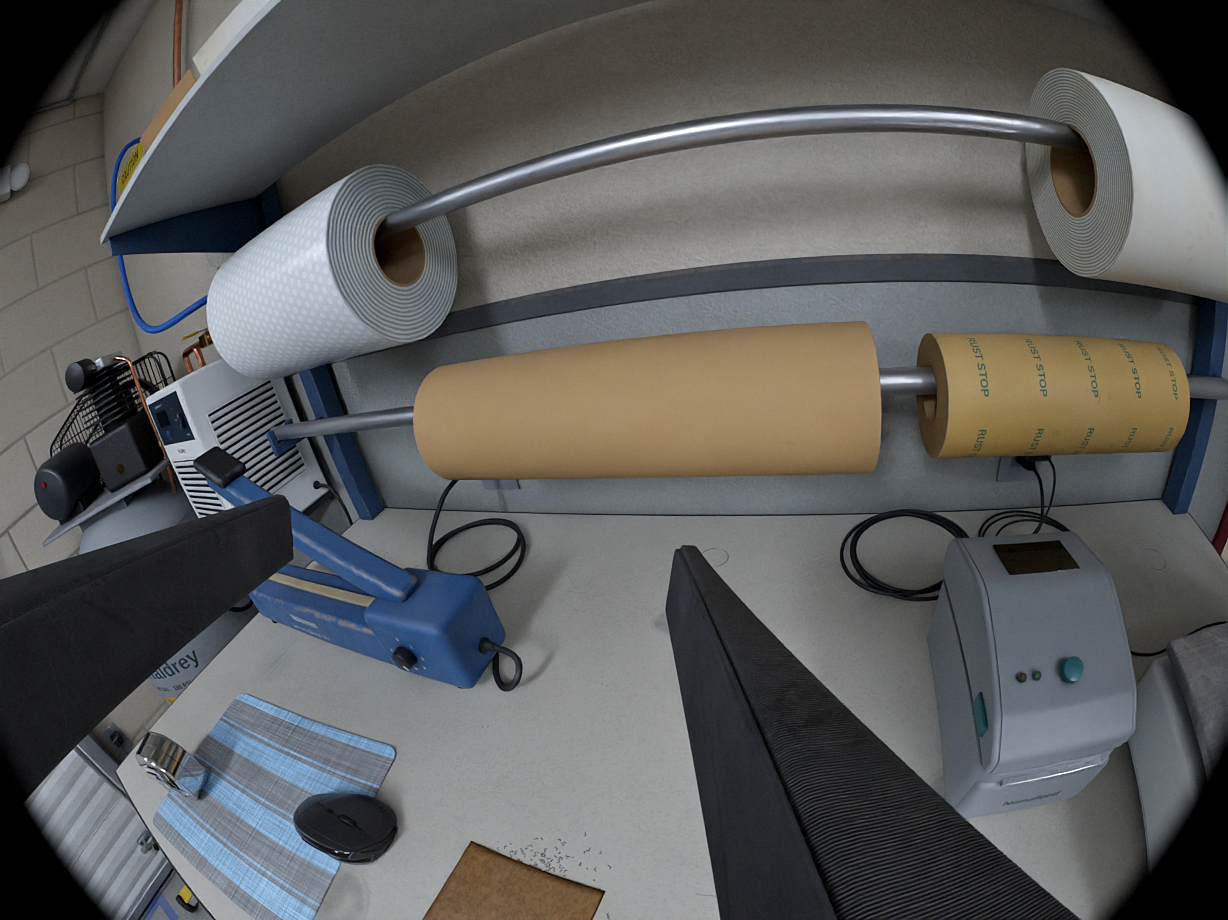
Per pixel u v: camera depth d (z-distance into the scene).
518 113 0.492
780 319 0.530
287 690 0.498
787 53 0.372
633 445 0.426
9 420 0.598
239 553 0.078
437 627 0.429
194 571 0.064
